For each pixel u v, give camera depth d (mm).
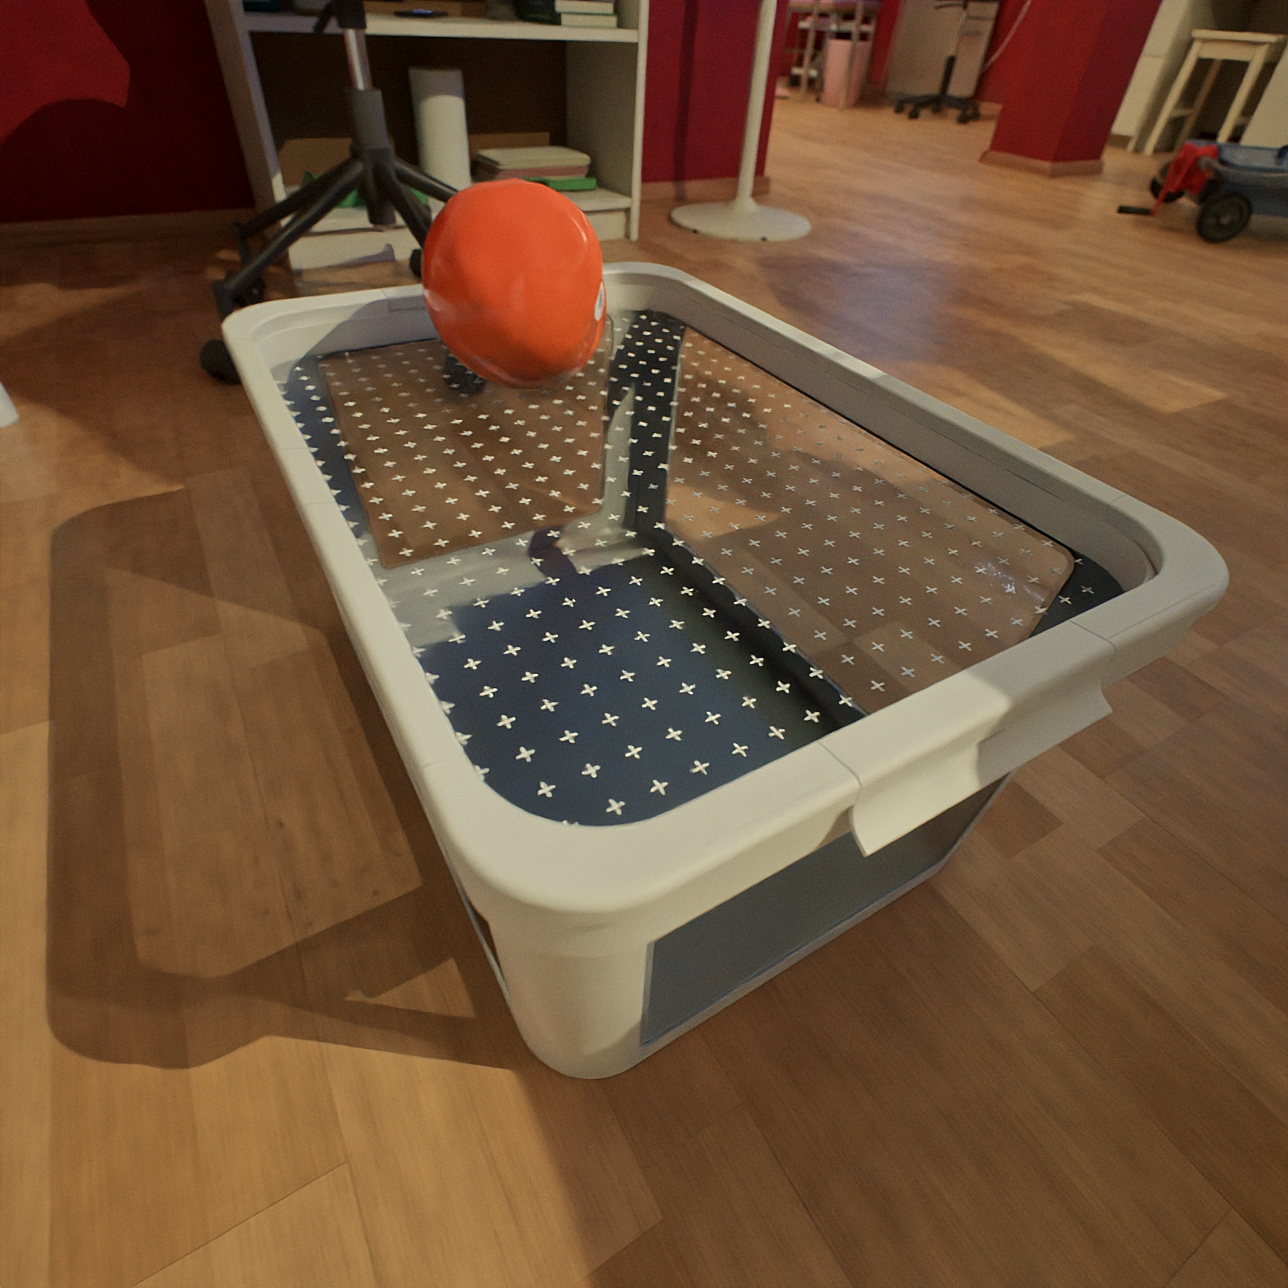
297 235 1069
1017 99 2827
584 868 212
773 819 227
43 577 720
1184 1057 436
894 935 484
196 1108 392
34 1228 352
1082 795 579
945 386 1195
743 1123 399
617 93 1671
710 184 2214
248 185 1661
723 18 1967
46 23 1368
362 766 567
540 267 426
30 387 1035
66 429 948
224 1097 397
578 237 428
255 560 757
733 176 2247
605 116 1738
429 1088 405
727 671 326
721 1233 364
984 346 1347
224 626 679
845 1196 377
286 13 1394
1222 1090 424
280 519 816
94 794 536
